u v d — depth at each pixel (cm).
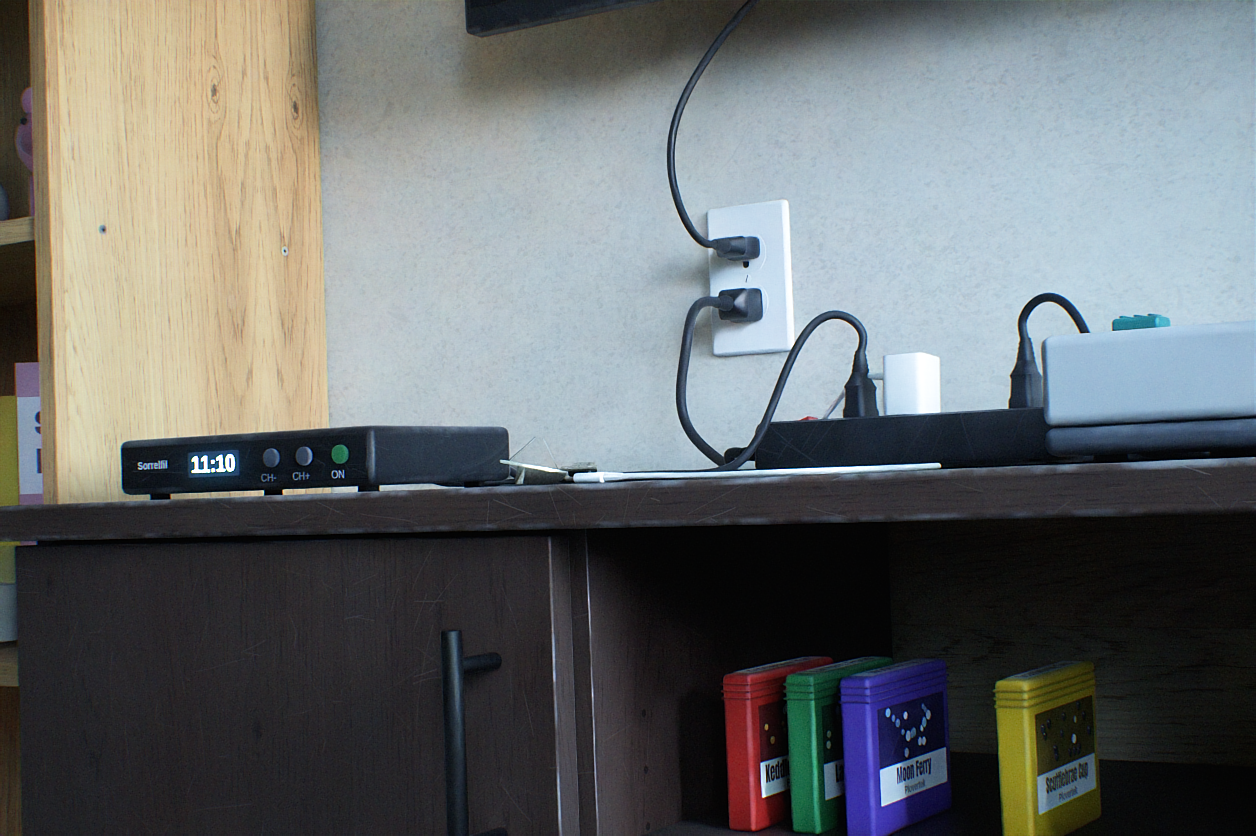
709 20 143.3
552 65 151.5
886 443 119.5
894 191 134.6
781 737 106.7
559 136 151.0
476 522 102.0
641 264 146.6
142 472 126.9
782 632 119.8
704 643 111.7
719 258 142.1
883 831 100.5
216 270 153.6
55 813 122.6
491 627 102.9
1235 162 121.3
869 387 123.1
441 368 157.6
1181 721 122.0
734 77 142.1
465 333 156.2
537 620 101.1
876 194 135.4
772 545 119.3
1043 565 127.3
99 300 143.1
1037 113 128.7
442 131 157.7
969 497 86.1
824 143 137.8
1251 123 120.7
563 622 101.4
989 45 130.7
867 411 122.4
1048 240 128.2
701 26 143.7
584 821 101.7
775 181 140.0
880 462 119.7
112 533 118.0
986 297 130.7
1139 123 124.8
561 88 151.0
